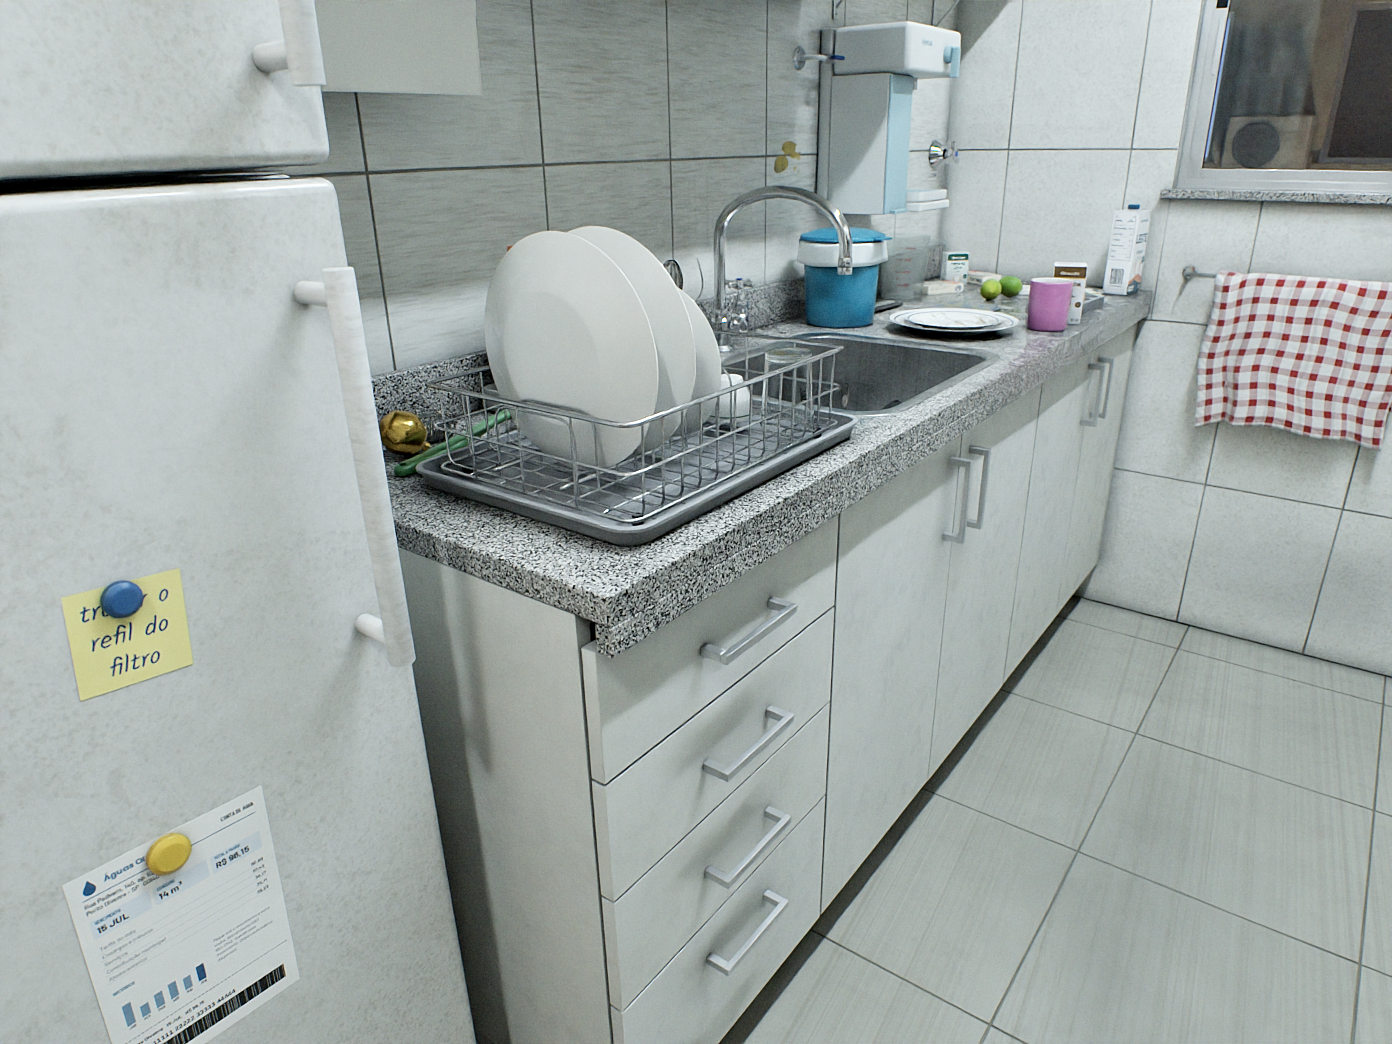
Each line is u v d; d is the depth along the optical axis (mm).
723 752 1029
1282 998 1374
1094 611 2532
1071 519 2163
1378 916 1514
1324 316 1982
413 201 1175
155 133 566
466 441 1108
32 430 548
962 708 1768
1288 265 2051
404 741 843
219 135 597
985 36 2284
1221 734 1996
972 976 1430
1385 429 2037
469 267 1270
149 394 598
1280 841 1686
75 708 603
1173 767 1896
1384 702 2093
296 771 755
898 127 1840
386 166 1133
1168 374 2280
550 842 947
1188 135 2131
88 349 563
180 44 565
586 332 880
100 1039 665
